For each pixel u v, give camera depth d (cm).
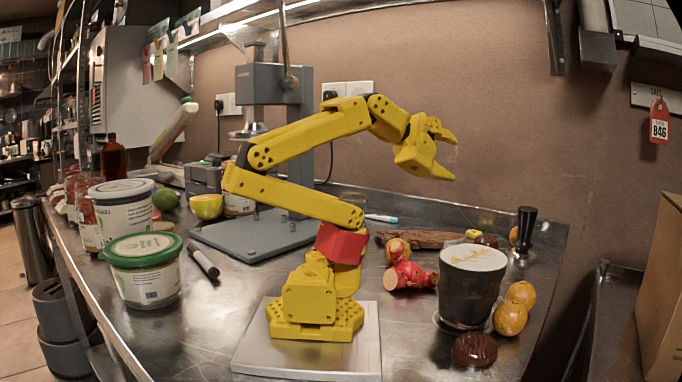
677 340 20.8
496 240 63.2
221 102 131.9
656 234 35.0
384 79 87.1
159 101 146.1
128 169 223.8
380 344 35.5
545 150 63.9
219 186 88.2
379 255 62.6
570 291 63.5
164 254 42.2
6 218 375.7
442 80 76.9
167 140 127.1
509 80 66.1
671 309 22.5
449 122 78.0
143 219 52.3
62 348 120.8
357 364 32.2
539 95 62.3
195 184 93.7
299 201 34.9
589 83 53.7
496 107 69.6
